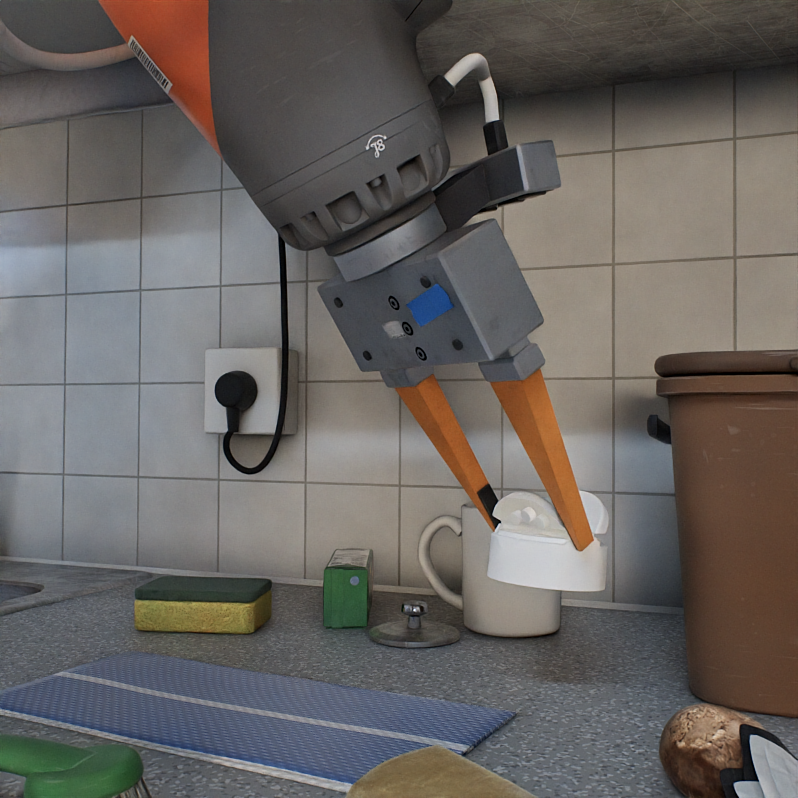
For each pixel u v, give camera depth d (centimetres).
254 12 39.2
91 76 104.4
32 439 104.9
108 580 92.1
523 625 69.2
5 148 107.3
